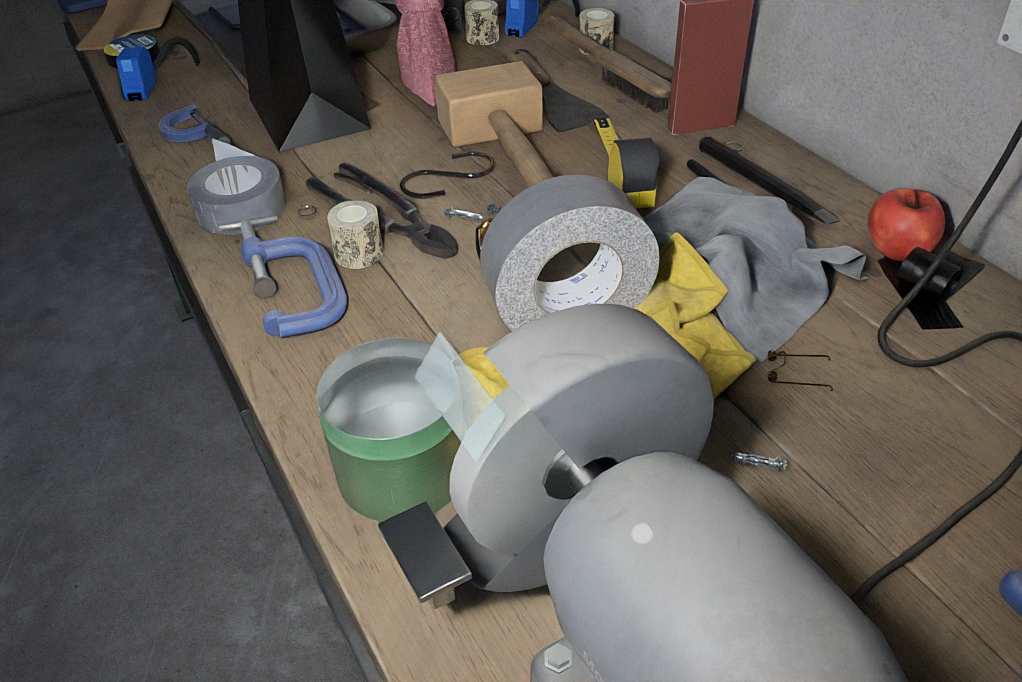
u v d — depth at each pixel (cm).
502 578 52.2
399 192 97.1
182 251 90.0
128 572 160.0
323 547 62.8
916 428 69.5
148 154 105.1
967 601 58.0
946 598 58.2
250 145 105.8
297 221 93.4
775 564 39.6
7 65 290.6
